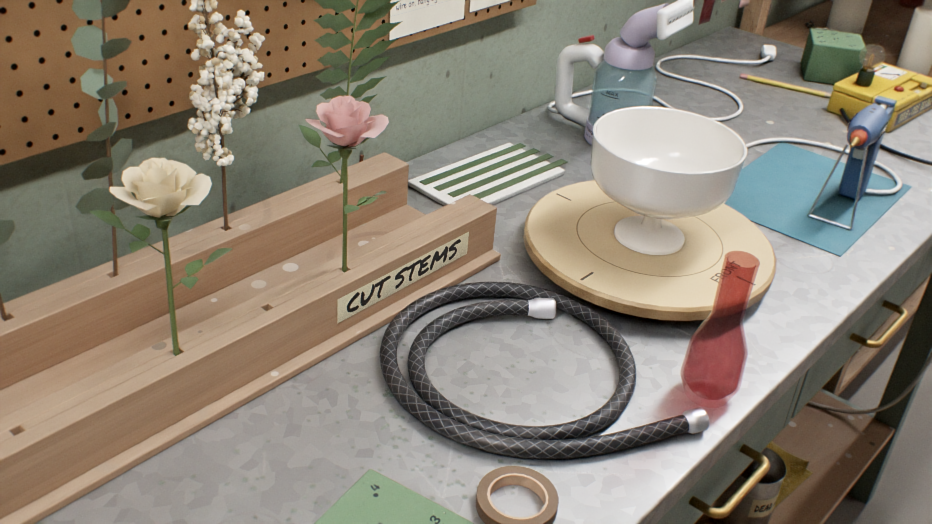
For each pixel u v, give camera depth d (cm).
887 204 134.0
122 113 96.2
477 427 88.0
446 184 128.2
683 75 171.2
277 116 115.1
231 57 92.8
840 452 191.2
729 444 93.7
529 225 115.2
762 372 100.2
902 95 156.2
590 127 142.6
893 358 256.0
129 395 80.6
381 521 71.8
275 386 92.5
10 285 97.4
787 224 127.1
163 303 98.6
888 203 134.2
